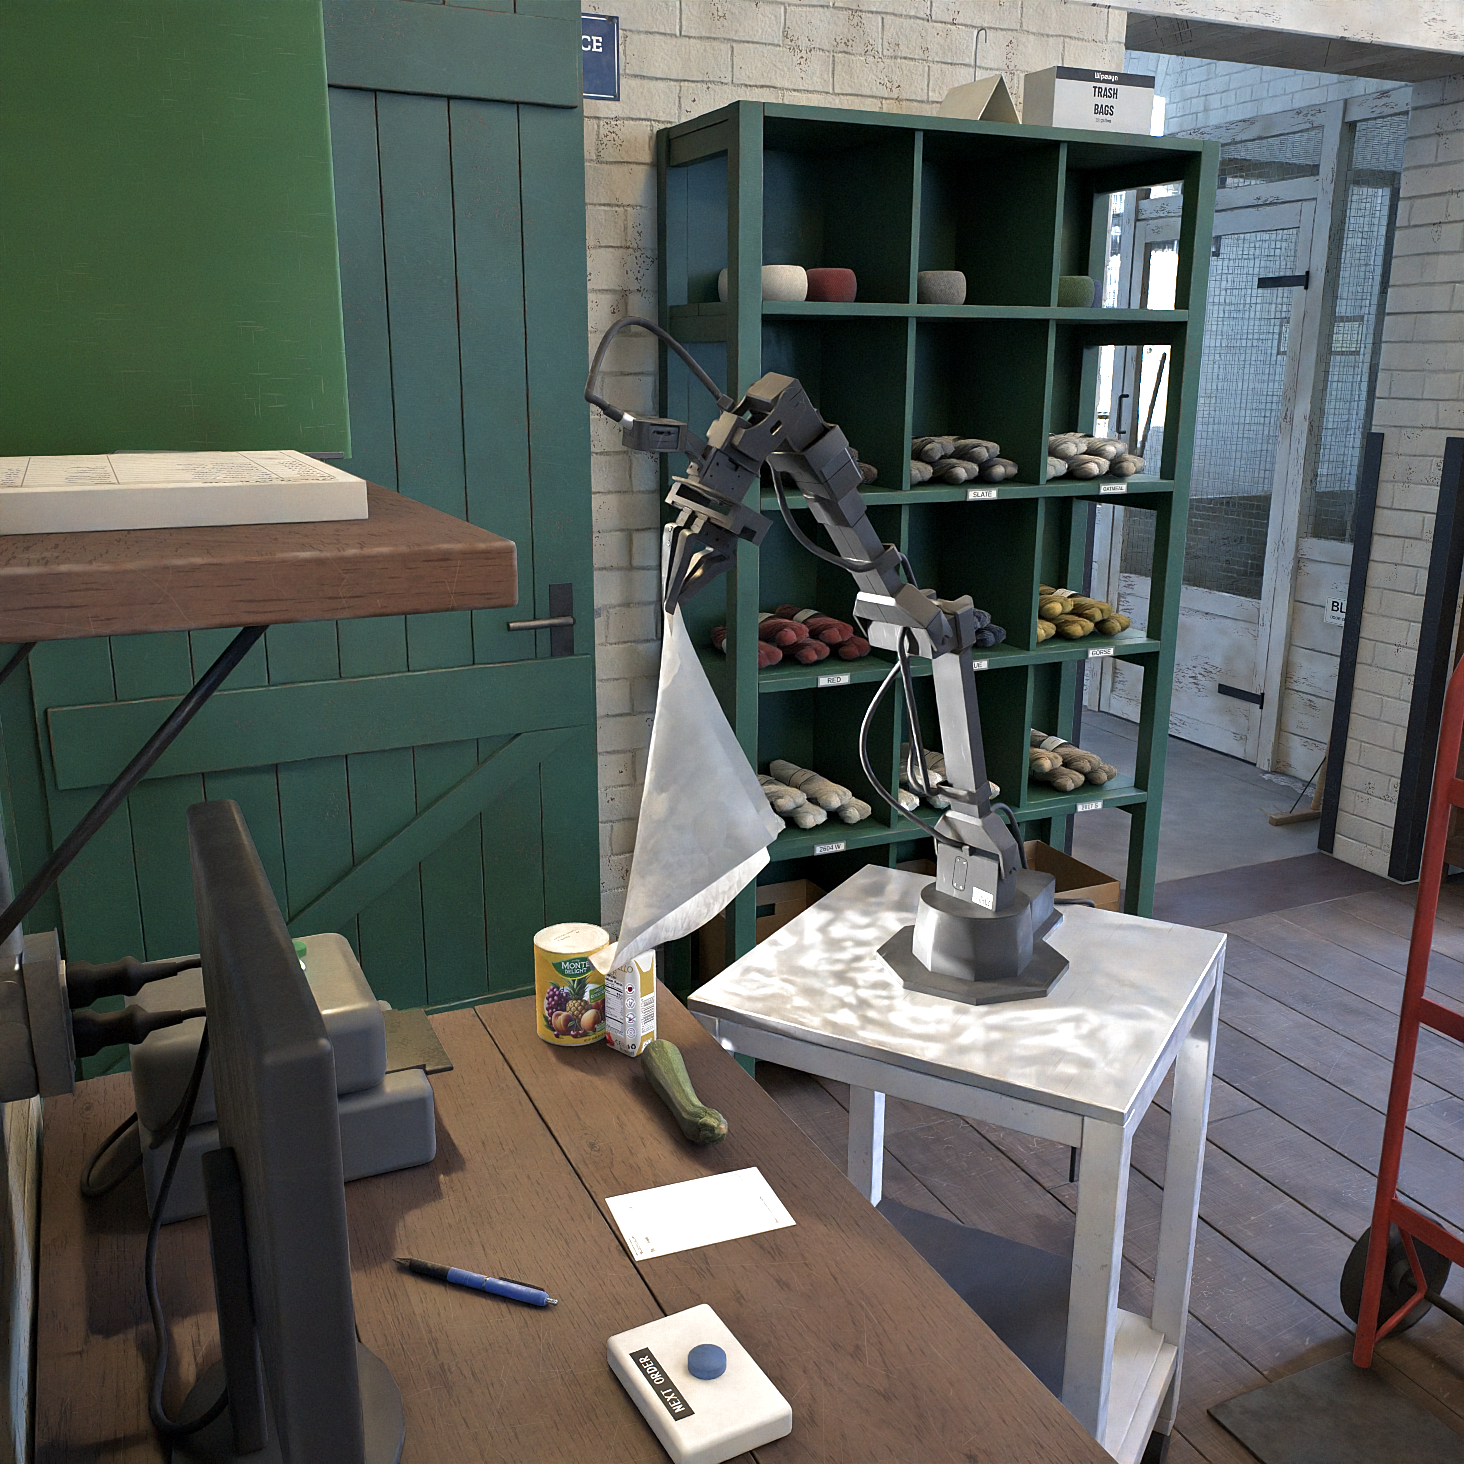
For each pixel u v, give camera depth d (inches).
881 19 106.20
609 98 98.97
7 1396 32.63
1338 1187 99.28
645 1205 44.70
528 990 102.46
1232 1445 75.73
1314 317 183.05
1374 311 248.97
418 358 88.88
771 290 97.11
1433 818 72.22
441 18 84.16
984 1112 54.06
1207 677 208.45
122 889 87.94
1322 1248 92.48
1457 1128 106.94
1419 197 145.30
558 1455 34.62
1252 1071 115.36
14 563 17.76
